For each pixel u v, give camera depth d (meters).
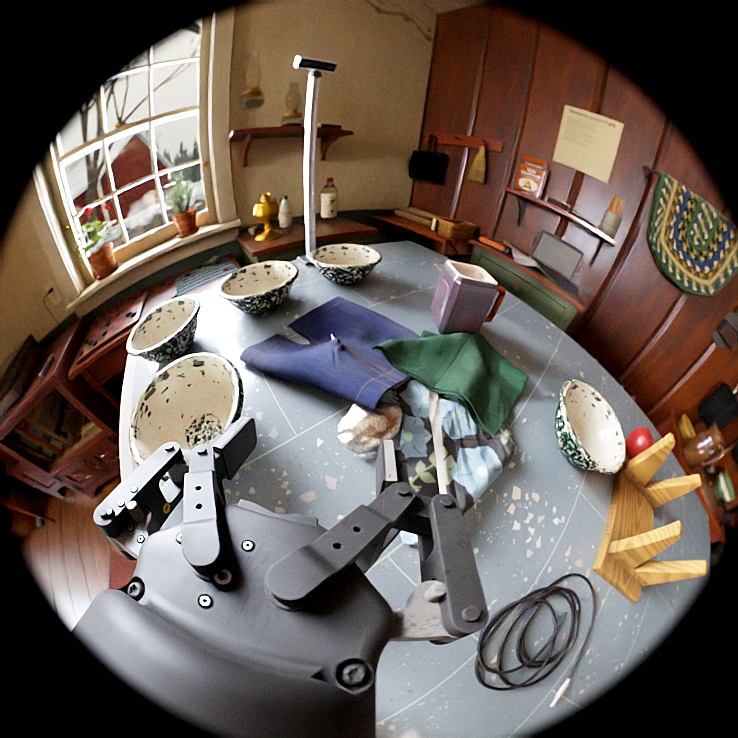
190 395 0.231
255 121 0.485
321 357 0.261
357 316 0.383
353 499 0.199
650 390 0.573
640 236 0.380
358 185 1.072
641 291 0.492
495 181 0.839
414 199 1.328
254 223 0.897
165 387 0.204
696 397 0.302
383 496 0.082
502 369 0.325
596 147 0.299
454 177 1.006
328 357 0.262
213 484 0.064
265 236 0.763
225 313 0.374
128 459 0.171
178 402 0.219
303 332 0.345
